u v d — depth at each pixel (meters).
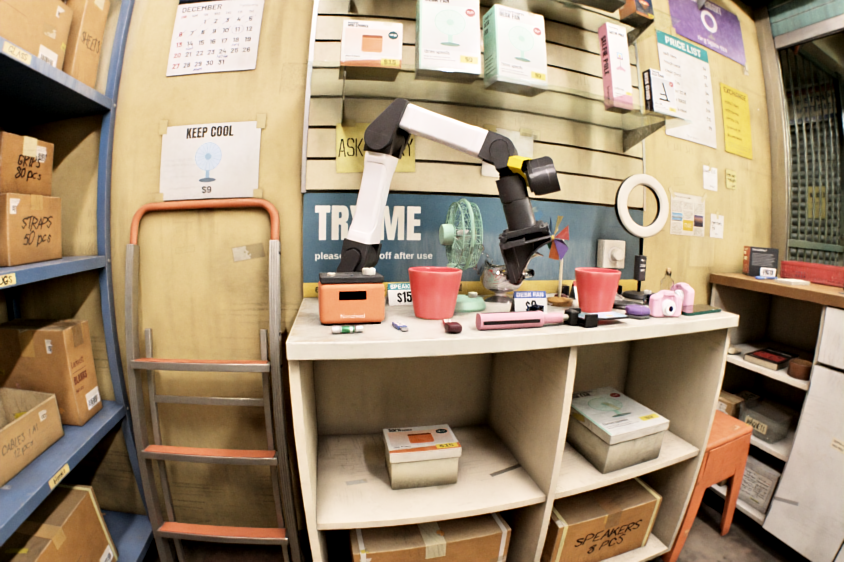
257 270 1.021
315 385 1.072
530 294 0.883
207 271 0.993
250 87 0.950
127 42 0.846
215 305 1.008
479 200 1.099
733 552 0.944
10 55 0.429
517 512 0.945
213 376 1.028
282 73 0.963
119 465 0.991
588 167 1.150
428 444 0.872
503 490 0.842
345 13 0.952
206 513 1.068
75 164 0.864
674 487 0.985
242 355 1.039
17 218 0.608
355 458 0.979
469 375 1.157
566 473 0.894
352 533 0.847
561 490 0.825
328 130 0.992
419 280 0.802
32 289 0.872
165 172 0.929
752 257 1.238
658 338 1.131
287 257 1.033
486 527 0.877
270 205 0.985
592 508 0.966
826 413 0.789
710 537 1.050
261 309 1.035
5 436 0.519
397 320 0.809
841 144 1.605
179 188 0.944
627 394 1.266
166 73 0.887
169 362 0.881
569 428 1.043
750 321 1.390
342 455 0.989
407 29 0.992
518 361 0.988
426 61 0.804
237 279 1.012
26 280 0.562
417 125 0.813
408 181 1.050
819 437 0.799
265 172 0.992
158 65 0.881
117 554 0.804
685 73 1.210
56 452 0.647
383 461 0.971
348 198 1.030
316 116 0.980
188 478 1.044
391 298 0.963
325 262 1.039
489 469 0.935
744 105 1.295
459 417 1.169
